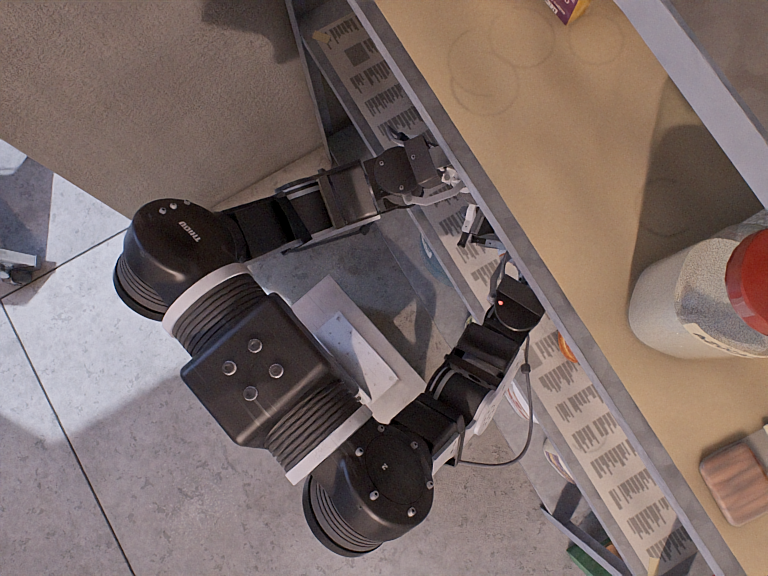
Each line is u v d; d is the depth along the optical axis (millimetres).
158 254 539
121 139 1269
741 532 607
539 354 1055
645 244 658
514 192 667
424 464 568
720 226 661
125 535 1664
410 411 637
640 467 1022
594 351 638
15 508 1676
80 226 1815
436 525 1670
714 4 266
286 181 1840
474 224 849
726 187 669
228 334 521
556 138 678
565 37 700
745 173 281
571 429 1033
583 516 1675
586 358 637
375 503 504
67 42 960
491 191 668
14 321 1765
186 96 1256
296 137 1707
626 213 663
